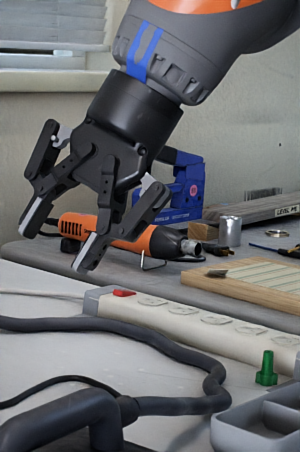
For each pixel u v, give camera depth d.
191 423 0.826
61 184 0.885
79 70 1.736
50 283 1.274
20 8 1.596
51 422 0.627
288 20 0.890
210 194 1.984
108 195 0.837
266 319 1.162
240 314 1.184
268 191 2.002
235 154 2.027
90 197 1.722
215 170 1.984
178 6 0.806
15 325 1.046
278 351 0.961
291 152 2.185
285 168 2.177
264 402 0.813
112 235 0.839
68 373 0.934
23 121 1.577
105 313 1.116
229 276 1.284
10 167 1.572
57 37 1.645
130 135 0.828
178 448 0.774
